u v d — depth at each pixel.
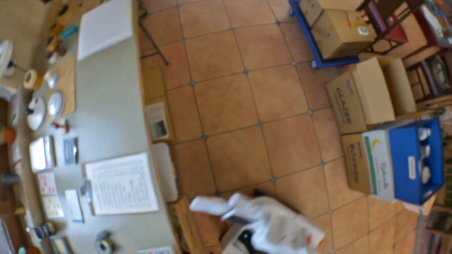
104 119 0.592
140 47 1.413
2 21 0.354
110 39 0.607
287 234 0.370
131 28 0.616
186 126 1.345
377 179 0.942
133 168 0.571
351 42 0.970
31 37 0.596
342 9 1.015
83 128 0.589
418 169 0.608
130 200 0.560
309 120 1.349
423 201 0.580
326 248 1.241
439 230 0.989
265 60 1.396
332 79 1.384
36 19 0.607
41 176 0.565
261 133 1.339
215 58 1.397
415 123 0.731
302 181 1.303
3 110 0.493
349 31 0.967
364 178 1.084
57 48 0.587
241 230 0.908
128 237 0.550
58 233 0.541
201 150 1.328
